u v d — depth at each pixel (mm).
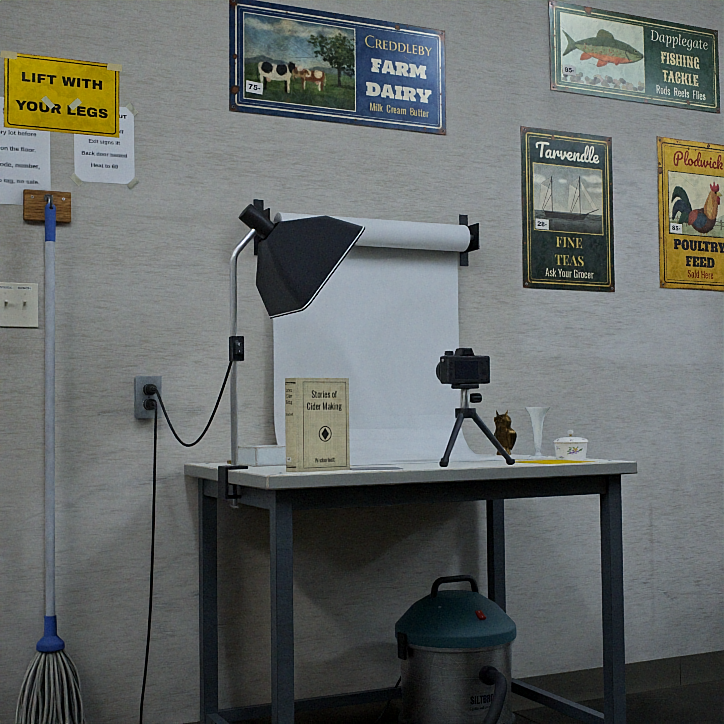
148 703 2886
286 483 2357
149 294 2938
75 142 2872
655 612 3604
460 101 3378
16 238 2799
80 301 2860
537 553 3420
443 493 2564
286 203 3118
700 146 3775
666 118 3721
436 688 2844
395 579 3208
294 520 3084
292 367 3080
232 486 2668
